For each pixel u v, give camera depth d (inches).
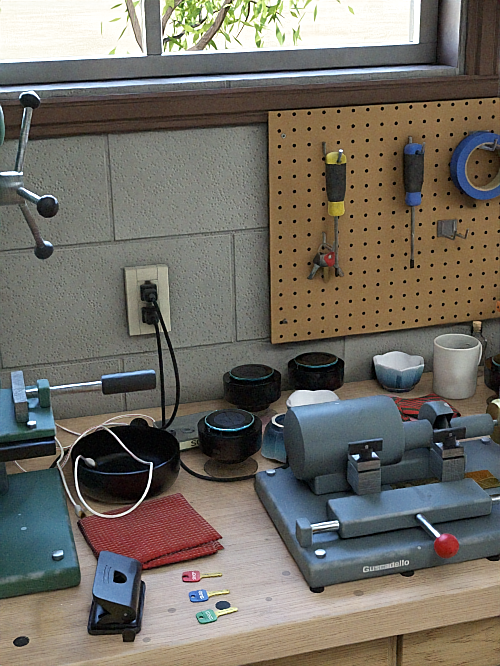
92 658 45.24
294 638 47.71
